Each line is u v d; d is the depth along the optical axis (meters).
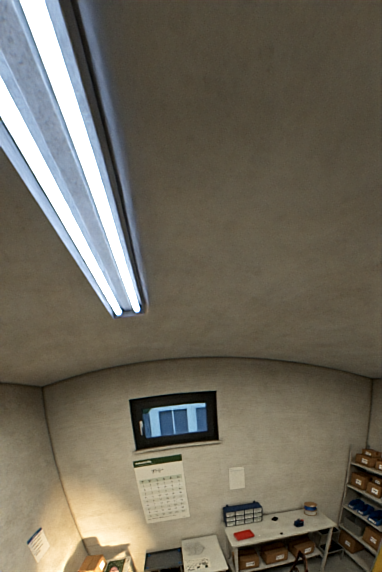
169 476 2.484
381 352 1.372
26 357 0.752
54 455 1.907
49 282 0.283
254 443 2.601
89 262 0.259
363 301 0.655
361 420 2.856
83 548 2.468
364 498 3.387
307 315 0.953
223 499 2.837
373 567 2.894
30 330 0.509
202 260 0.445
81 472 2.115
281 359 2.132
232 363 2.070
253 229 0.285
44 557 1.587
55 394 1.611
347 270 0.441
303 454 2.862
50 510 1.801
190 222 0.236
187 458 2.453
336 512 3.550
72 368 1.355
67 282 0.334
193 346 1.564
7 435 1.091
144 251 0.328
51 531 1.779
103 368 1.669
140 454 2.262
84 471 2.123
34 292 0.287
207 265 0.482
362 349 1.417
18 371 0.875
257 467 2.764
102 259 0.281
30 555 1.375
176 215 0.198
